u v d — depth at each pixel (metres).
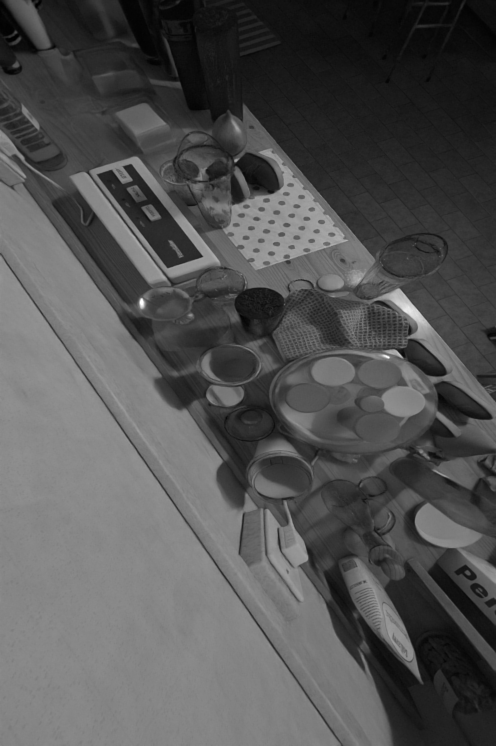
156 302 0.396
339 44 1.512
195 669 0.137
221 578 0.205
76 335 0.233
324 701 0.198
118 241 0.400
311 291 0.420
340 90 1.482
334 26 1.523
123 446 0.207
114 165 0.412
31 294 0.230
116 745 0.093
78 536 0.130
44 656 0.092
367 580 0.362
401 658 0.285
